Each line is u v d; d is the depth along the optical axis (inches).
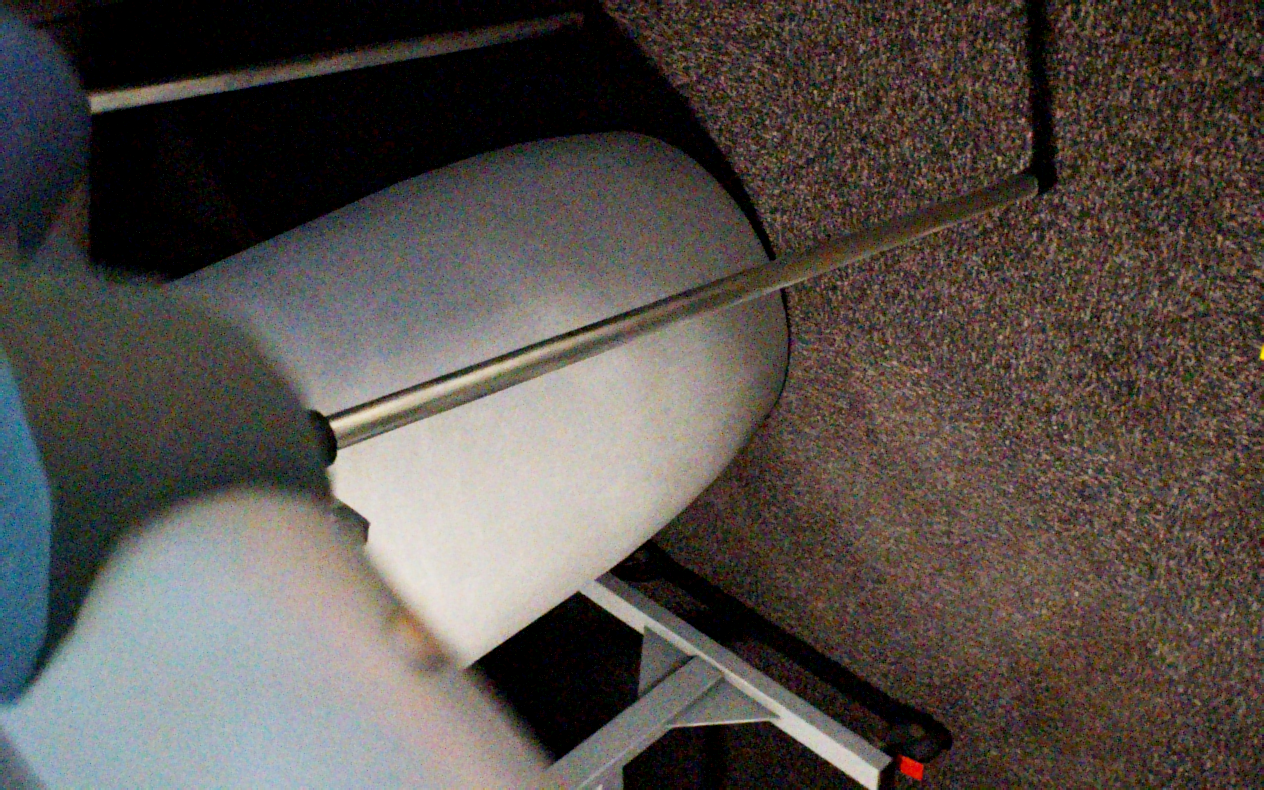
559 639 99.47
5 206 3.29
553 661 101.37
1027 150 57.03
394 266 59.64
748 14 64.09
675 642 80.21
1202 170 52.26
